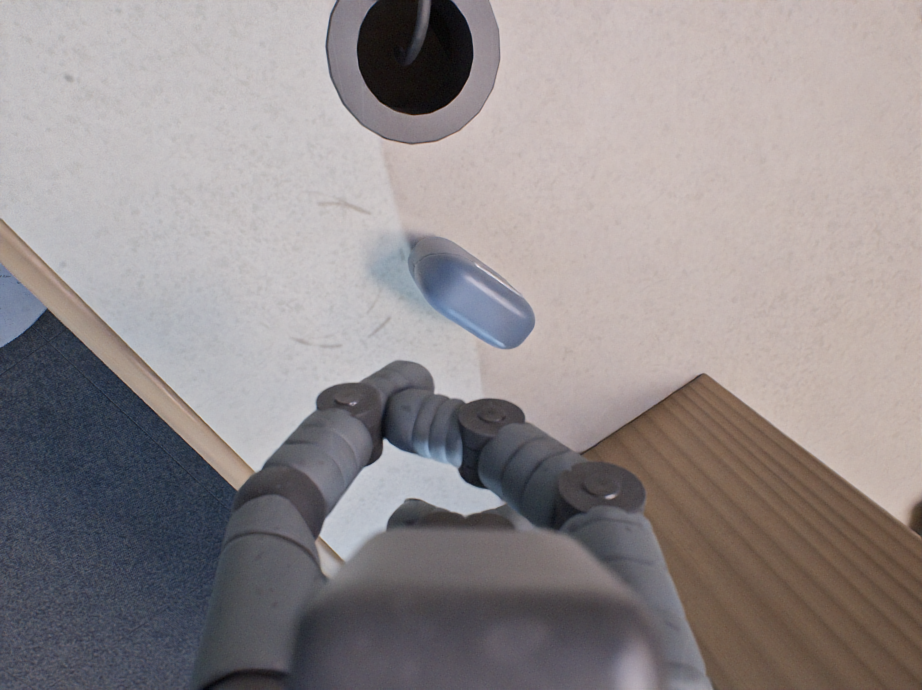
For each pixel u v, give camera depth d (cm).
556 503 13.9
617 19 28.8
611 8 28.6
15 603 116.7
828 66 31.9
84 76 25.1
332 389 17.2
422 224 30.4
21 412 103.9
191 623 127.0
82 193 26.6
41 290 27.7
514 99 29.1
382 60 42.7
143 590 121.7
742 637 25.6
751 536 28.5
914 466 44.7
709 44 30.2
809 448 41.7
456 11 27.7
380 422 16.9
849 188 34.9
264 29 25.9
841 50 31.8
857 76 32.5
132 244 27.8
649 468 34.2
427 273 27.0
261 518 12.8
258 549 12.0
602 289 33.9
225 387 31.2
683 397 36.7
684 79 30.5
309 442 15.1
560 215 31.7
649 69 30.0
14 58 24.4
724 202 33.5
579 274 33.2
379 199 29.5
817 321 37.9
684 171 32.3
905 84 33.3
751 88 31.5
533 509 14.3
